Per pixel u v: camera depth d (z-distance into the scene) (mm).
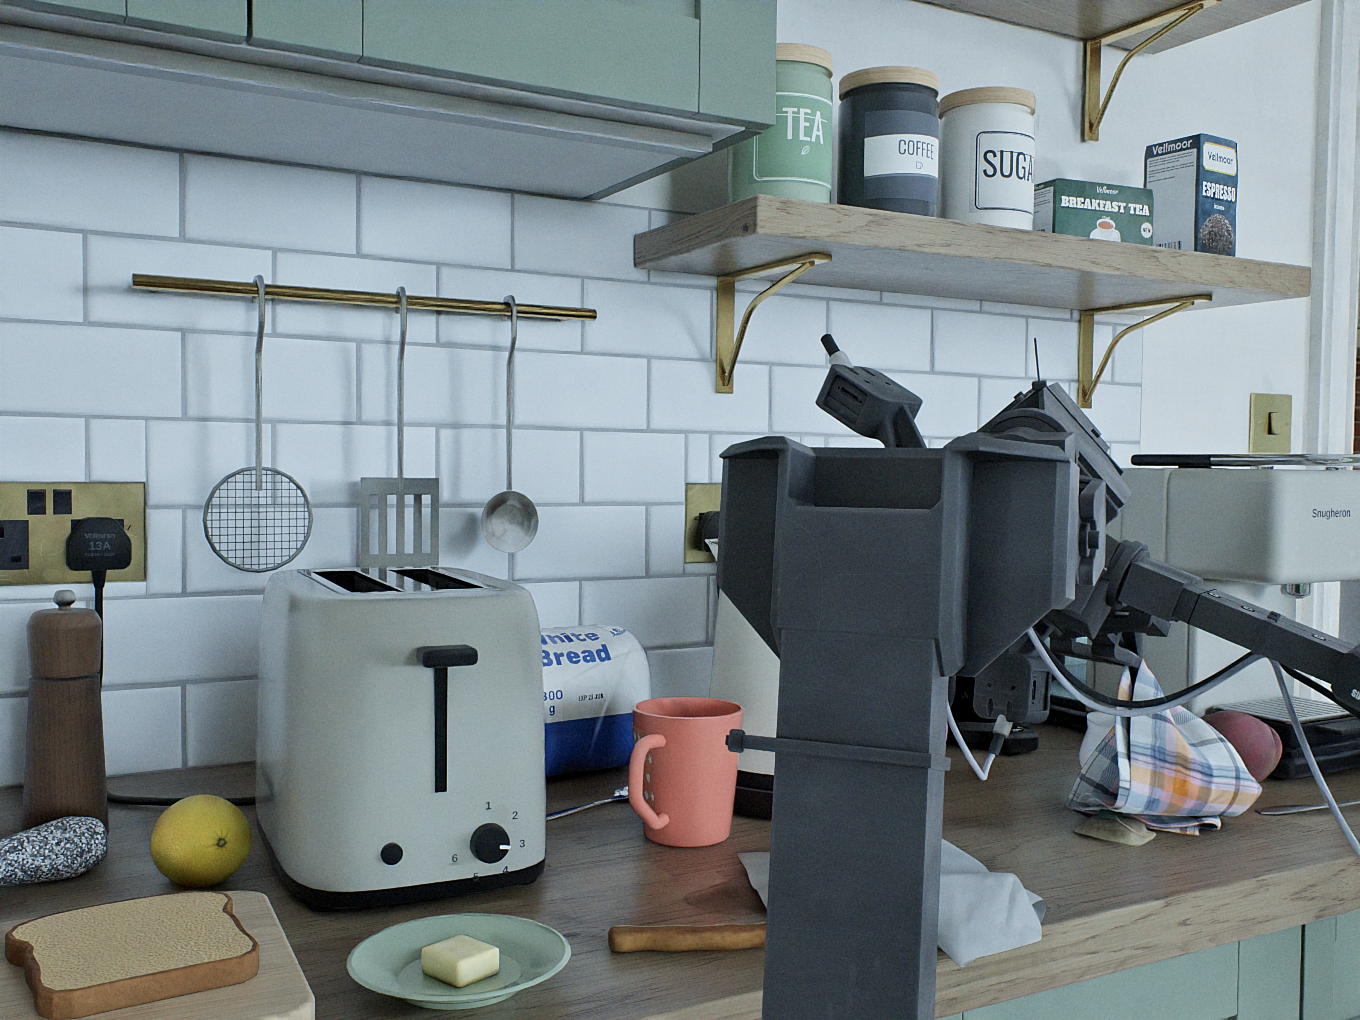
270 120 999
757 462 360
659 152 1033
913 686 317
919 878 312
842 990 317
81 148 1058
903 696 317
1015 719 874
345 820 758
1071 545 335
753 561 357
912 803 314
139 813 980
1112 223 1404
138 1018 583
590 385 1292
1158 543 1218
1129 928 796
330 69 866
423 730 772
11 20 779
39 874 804
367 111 969
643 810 875
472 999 615
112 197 1071
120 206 1074
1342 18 1830
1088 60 1608
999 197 1293
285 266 1141
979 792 1069
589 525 1298
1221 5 1487
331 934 735
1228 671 806
